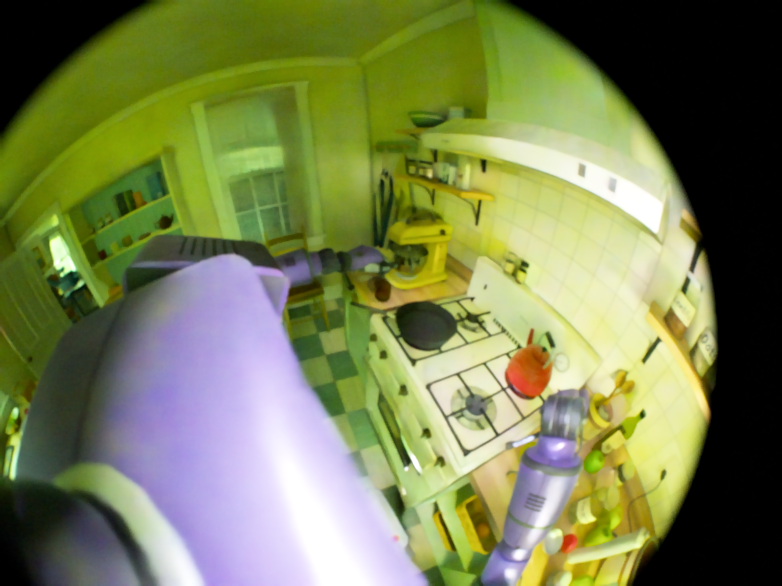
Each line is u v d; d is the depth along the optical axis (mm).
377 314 1073
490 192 805
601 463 341
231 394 74
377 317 1058
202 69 741
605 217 316
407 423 901
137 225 1561
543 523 222
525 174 570
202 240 302
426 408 734
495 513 429
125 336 103
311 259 844
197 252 259
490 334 886
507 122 336
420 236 1009
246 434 63
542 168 259
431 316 990
